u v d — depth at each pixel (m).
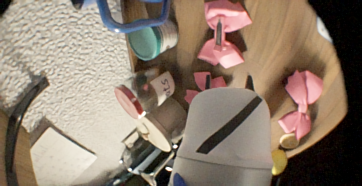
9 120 0.075
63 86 0.183
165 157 1.123
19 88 0.089
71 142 0.264
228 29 0.112
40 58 0.105
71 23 0.114
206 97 0.077
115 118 0.399
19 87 0.088
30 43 0.069
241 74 0.155
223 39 0.127
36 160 0.165
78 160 0.323
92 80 0.240
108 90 0.301
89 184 0.494
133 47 0.202
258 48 0.103
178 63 0.244
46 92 0.152
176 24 0.172
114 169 0.652
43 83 0.133
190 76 0.247
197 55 0.196
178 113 0.335
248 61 0.131
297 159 0.592
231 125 0.050
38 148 0.166
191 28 0.160
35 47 0.083
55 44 0.116
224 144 0.055
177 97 0.334
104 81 0.272
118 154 0.580
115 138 0.472
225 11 0.087
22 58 0.069
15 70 0.065
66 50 0.144
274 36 0.070
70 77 0.186
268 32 0.073
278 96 0.117
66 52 0.146
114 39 0.214
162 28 0.154
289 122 0.101
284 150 0.144
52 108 0.181
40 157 0.177
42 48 0.098
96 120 0.326
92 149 0.381
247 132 0.052
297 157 0.590
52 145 0.206
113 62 0.257
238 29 0.107
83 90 0.234
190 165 0.054
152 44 0.165
